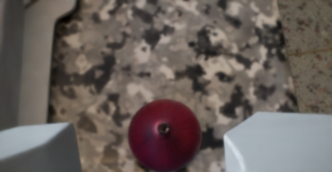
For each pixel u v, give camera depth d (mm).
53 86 213
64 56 215
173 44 217
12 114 195
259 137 89
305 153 77
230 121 211
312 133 91
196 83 214
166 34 218
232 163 84
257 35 218
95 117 210
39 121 202
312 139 86
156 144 185
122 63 215
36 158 93
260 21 219
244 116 211
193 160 208
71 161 115
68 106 211
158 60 215
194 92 213
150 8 220
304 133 91
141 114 191
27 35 208
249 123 101
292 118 105
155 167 190
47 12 210
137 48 216
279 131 93
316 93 1191
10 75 191
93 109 211
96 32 217
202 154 208
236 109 212
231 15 220
